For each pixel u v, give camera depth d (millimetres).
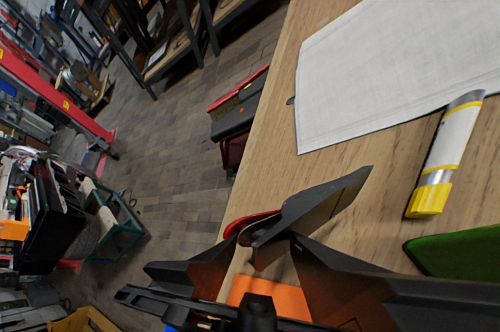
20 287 3181
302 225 101
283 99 203
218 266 90
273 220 111
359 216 146
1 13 2566
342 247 151
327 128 168
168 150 1521
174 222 1339
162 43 1437
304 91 187
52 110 1836
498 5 112
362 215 145
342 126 161
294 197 109
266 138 209
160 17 1710
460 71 121
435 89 128
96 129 2196
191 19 1245
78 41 2863
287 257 176
